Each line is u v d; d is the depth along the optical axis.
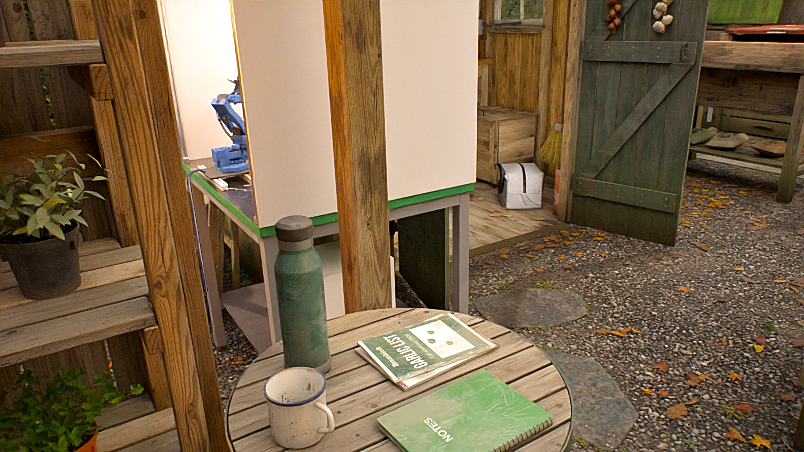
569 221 3.665
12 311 0.799
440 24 1.539
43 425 0.869
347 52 1.162
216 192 1.755
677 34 2.860
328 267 1.790
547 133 4.416
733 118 5.892
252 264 2.921
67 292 0.845
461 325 1.099
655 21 2.914
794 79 3.730
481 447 0.791
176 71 2.031
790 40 6.134
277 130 1.389
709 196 4.045
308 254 0.907
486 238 3.427
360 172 1.255
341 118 1.231
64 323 0.763
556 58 4.190
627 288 2.784
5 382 1.081
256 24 1.295
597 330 2.423
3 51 0.620
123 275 0.900
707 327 2.435
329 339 1.088
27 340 0.725
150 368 1.136
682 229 3.471
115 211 1.023
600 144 3.289
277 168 1.415
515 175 3.840
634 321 2.503
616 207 3.325
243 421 0.877
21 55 0.627
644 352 2.275
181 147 2.091
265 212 1.431
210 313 2.326
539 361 0.999
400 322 1.139
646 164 3.140
